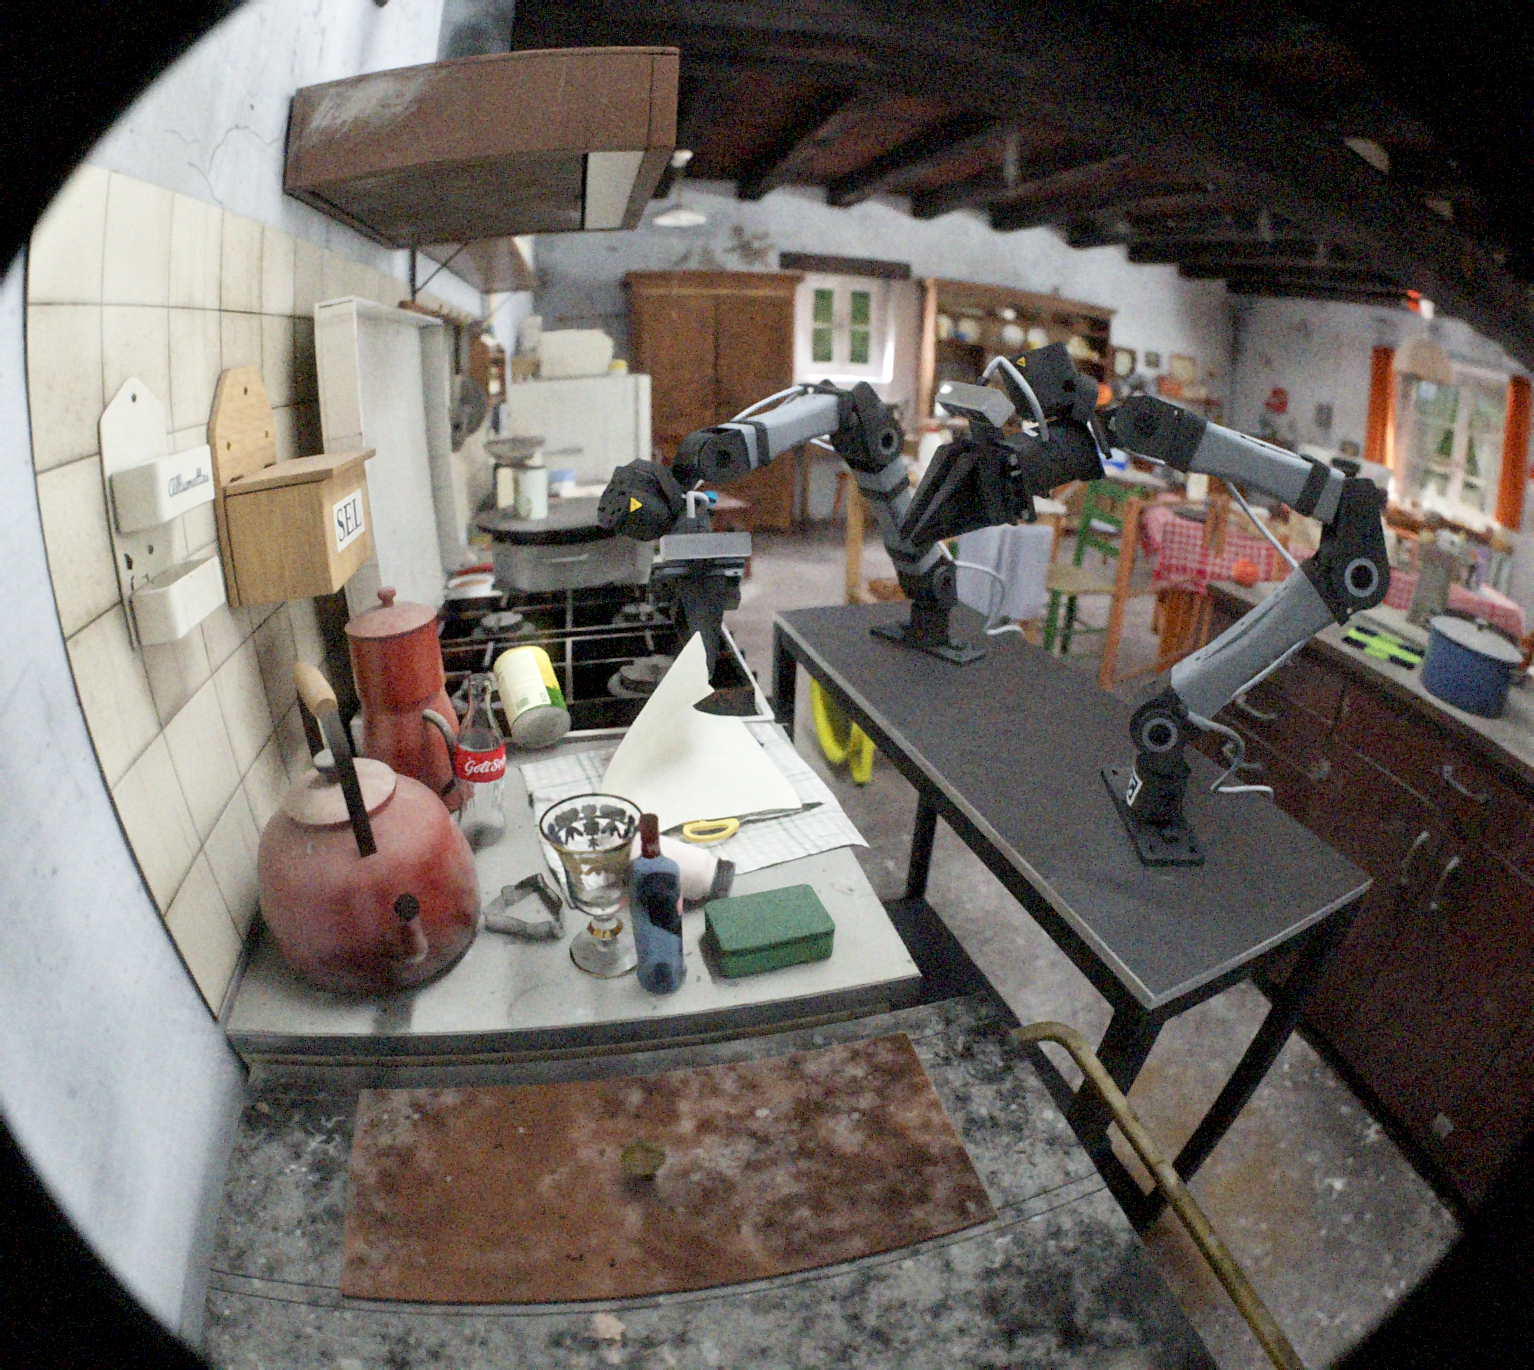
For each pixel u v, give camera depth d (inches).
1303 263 155.36
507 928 24.59
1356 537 21.42
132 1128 12.10
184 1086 15.38
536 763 35.13
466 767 27.37
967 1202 16.54
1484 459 155.30
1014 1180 17.26
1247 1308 12.59
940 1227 15.89
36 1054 9.34
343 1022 19.95
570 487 96.24
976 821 31.31
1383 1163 39.86
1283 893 25.22
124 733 15.70
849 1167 17.81
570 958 23.68
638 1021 21.63
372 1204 15.16
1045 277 225.28
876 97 102.91
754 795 32.19
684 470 34.61
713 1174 17.56
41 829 11.51
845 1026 22.94
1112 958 23.19
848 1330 13.43
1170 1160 46.12
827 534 227.75
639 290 184.80
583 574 63.14
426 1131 17.78
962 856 84.82
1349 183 71.34
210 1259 12.95
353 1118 17.88
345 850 20.08
